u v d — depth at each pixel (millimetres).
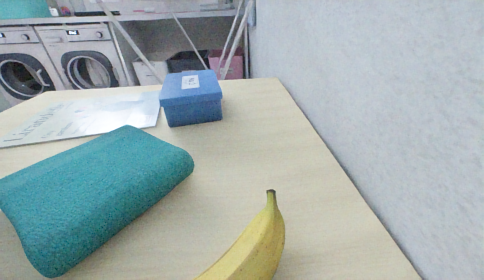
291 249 195
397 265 180
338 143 325
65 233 174
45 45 1879
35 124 430
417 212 186
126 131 311
